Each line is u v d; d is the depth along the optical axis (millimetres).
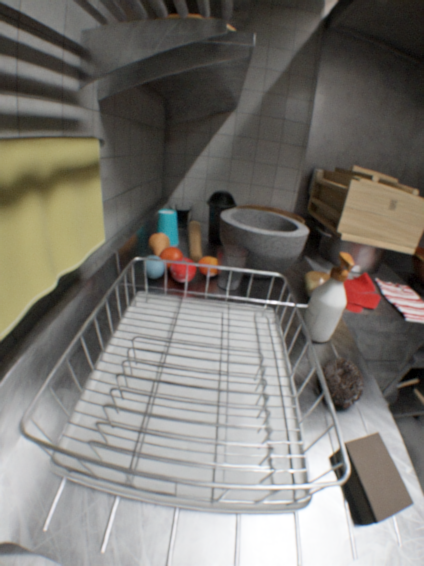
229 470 215
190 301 510
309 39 609
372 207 611
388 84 638
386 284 692
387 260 1060
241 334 449
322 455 250
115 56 275
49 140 206
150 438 263
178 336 432
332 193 753
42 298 331
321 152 853
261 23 602
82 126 349
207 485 142
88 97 338
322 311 409
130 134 560
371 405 312
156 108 714
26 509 158
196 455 249
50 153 214
